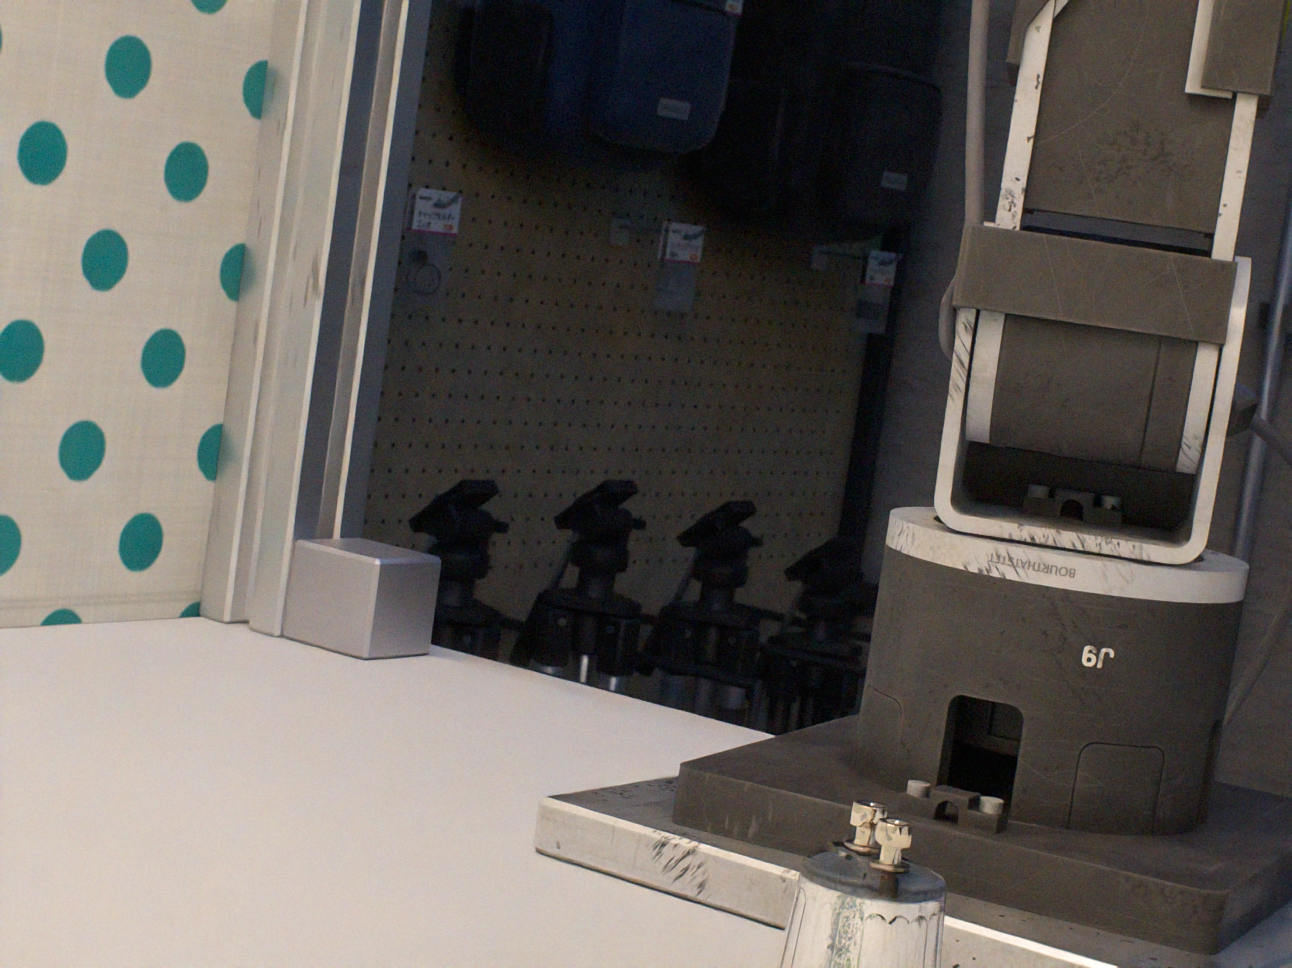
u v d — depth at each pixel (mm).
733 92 2828
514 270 2705
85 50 891
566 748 836
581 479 2856
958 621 676
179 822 677
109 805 684
